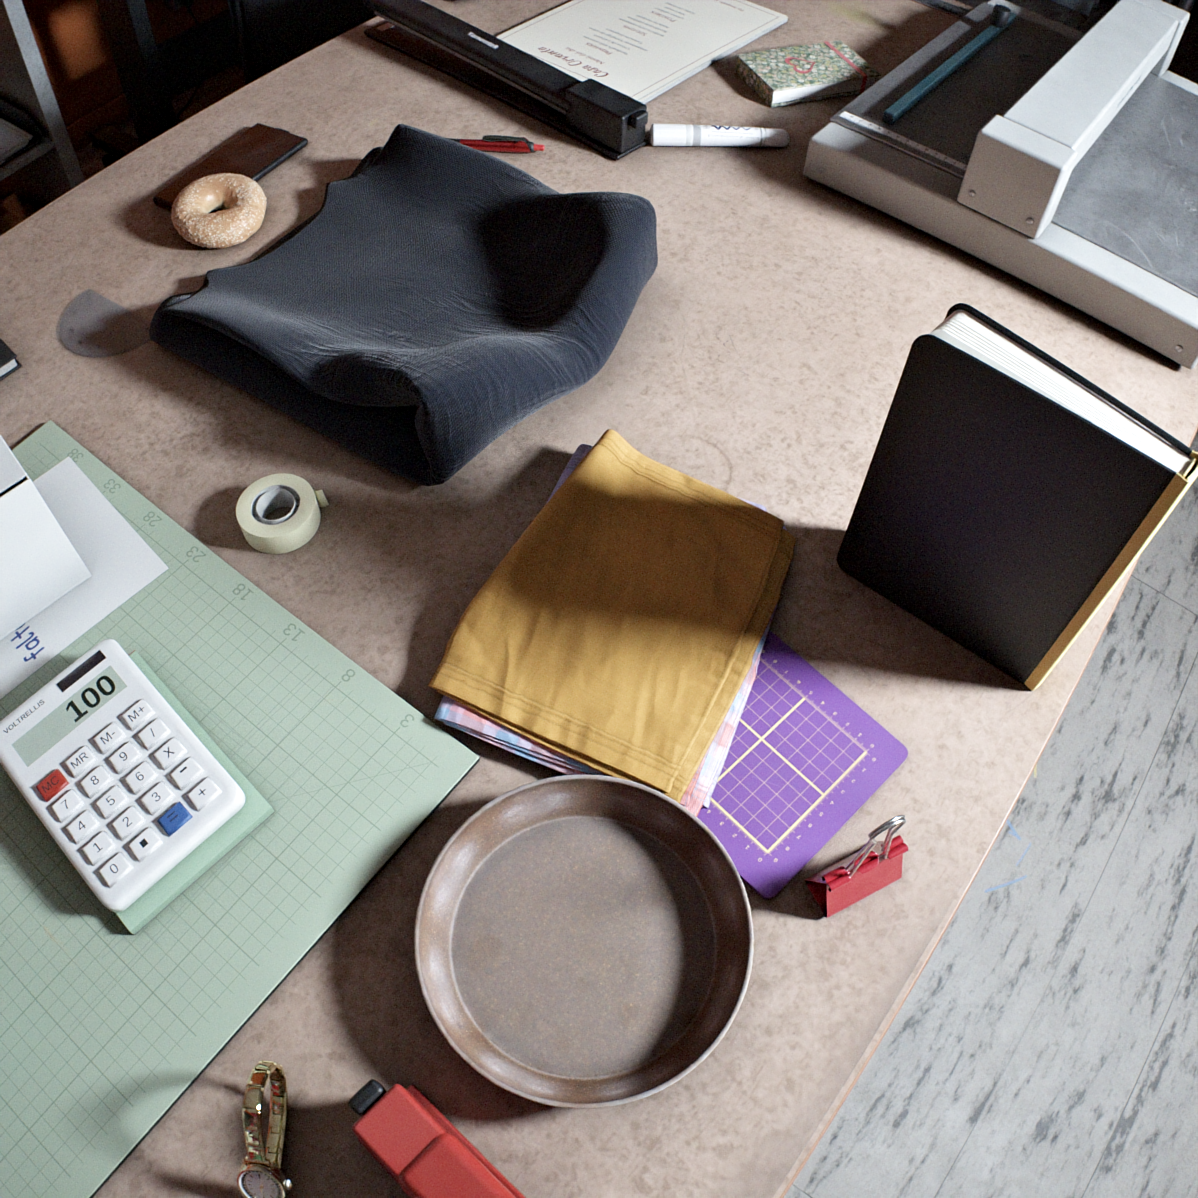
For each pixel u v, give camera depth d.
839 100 1.014
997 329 0.508
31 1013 0.487
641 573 0.644
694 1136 0.482
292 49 2.025
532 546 0.640
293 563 0.659
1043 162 0.759
